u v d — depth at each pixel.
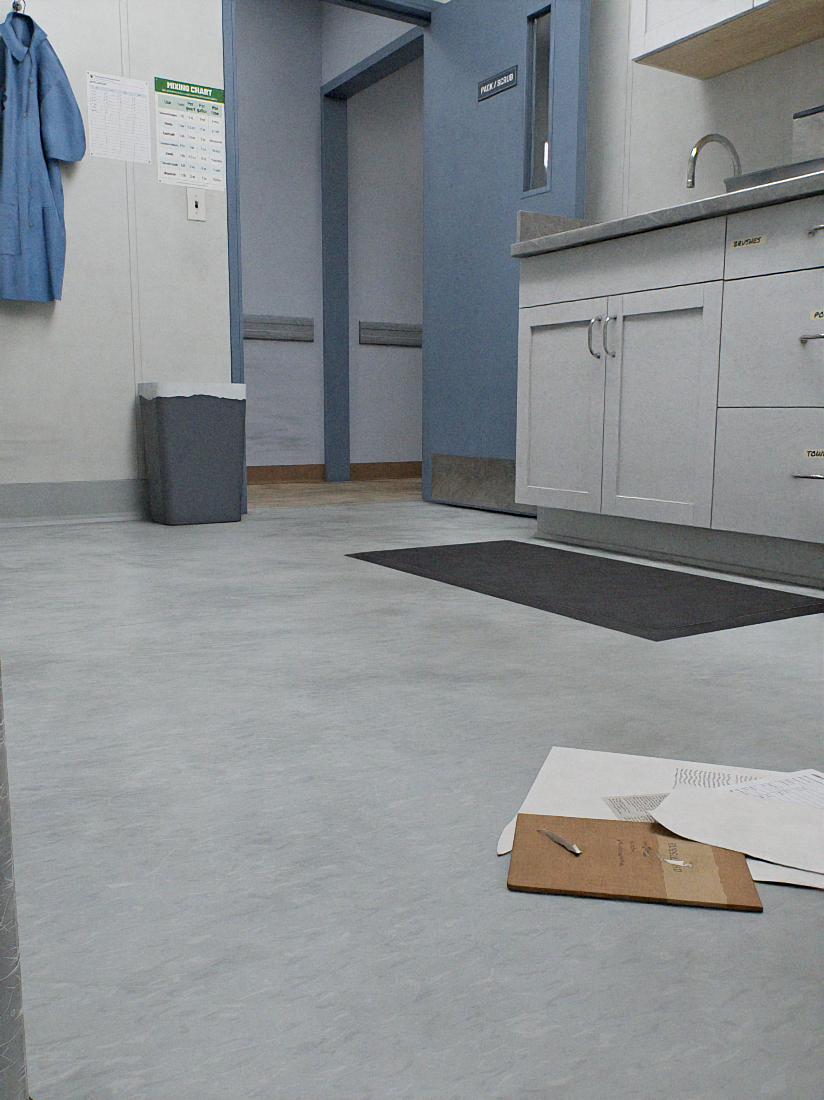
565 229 3.009
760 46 2.750
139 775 1.071
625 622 1.857
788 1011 0.653
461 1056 0.607
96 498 3.480
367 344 5.553
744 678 1.470
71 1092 0.573
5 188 3.125
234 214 3.604
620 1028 0.635
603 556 2.702
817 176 2.034
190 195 3.515
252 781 1.055
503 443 3.748
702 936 0.746
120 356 3.463
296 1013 0.649
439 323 4.047
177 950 0.725
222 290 3.630
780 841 0.903
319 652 1.619
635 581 2.244
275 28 5.021
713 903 0.787
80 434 3.424
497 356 3.736
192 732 1.215
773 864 0.861
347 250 5.364
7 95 3.097
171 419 3.306
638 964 0.708
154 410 3.320
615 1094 0.573
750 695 1.381
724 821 0.943
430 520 3.575
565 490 2.856
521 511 3.686
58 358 3.351
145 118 3.398
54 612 1.930
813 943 0.737
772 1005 0.660
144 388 3.377
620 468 2.663
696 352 2.403
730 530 2.346
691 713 1.298
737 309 2.277
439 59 3.898
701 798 1.003
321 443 5.479
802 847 0.892
